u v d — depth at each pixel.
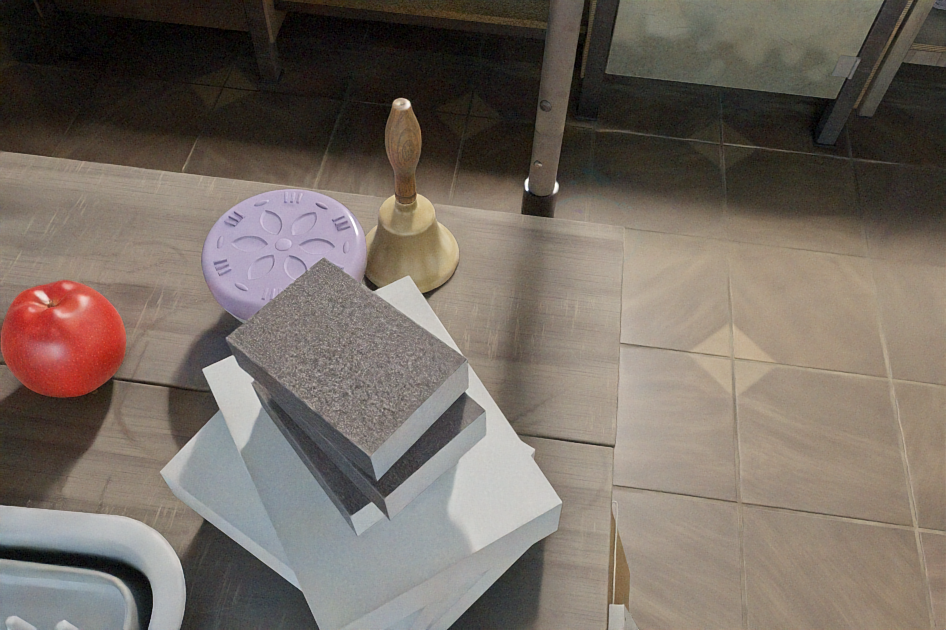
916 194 1.808
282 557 0.469
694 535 1.354
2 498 0.563
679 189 1.796
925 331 1.600
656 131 1.898
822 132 1.855
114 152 1.809
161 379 0.619
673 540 1.348
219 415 0.520
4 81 1.929
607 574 0.546
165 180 0.734
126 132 1.845
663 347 1.561
